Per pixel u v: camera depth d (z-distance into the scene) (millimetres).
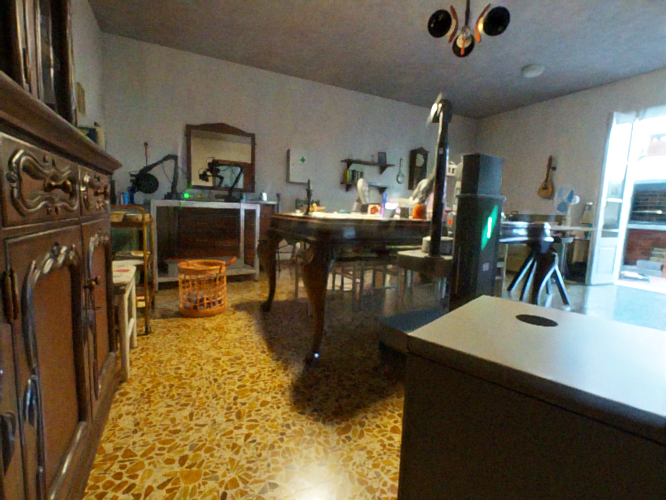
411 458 595
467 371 513
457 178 1689
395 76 4373
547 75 4163
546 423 444
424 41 3456
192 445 1118
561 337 596
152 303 2631
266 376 1593
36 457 578
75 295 830
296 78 4534
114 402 1340
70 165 802
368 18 3084
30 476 554
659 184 5102
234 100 4204
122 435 1153
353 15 3045
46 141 638
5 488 459
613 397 400
